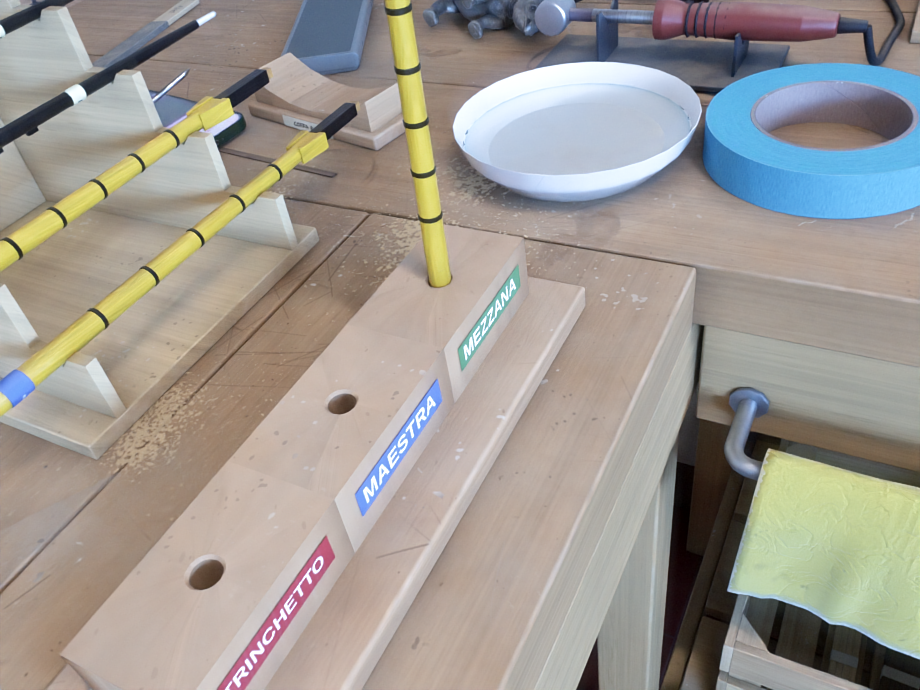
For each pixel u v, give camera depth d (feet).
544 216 1.407
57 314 1.336
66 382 1.118
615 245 1.313
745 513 3.236
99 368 1.073
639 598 2.145
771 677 2.403
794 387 1.389
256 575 0.762
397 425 0.907
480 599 0.865
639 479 1.226
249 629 0.735
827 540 1.305
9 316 1.061
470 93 1.829
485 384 1.055
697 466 3.607
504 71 1.894
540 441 1.020
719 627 2.895
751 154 1.313
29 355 1.116
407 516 0.912
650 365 1.097
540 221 1.397
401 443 0.923
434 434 1.001
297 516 0.809
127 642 0.727
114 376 1.191
